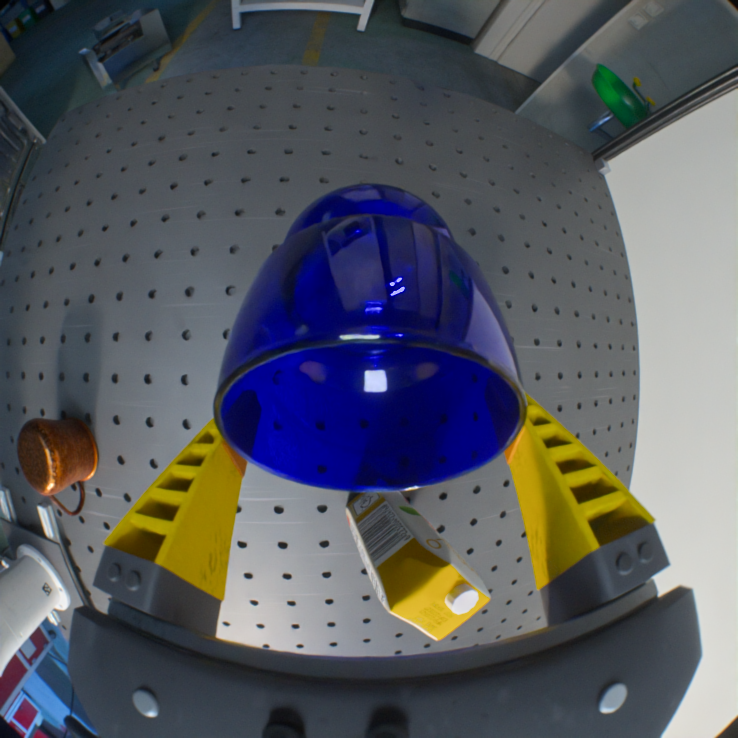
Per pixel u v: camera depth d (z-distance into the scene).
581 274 0.443
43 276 0.255
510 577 0.394
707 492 0.274
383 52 1.279
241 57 1.084
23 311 0.244
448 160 0.393
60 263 0.264
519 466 0.082
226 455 0.084
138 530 0.056
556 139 0.462
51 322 0.261
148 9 0.505
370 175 0.365
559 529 0.055
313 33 1.184
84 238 0.274
